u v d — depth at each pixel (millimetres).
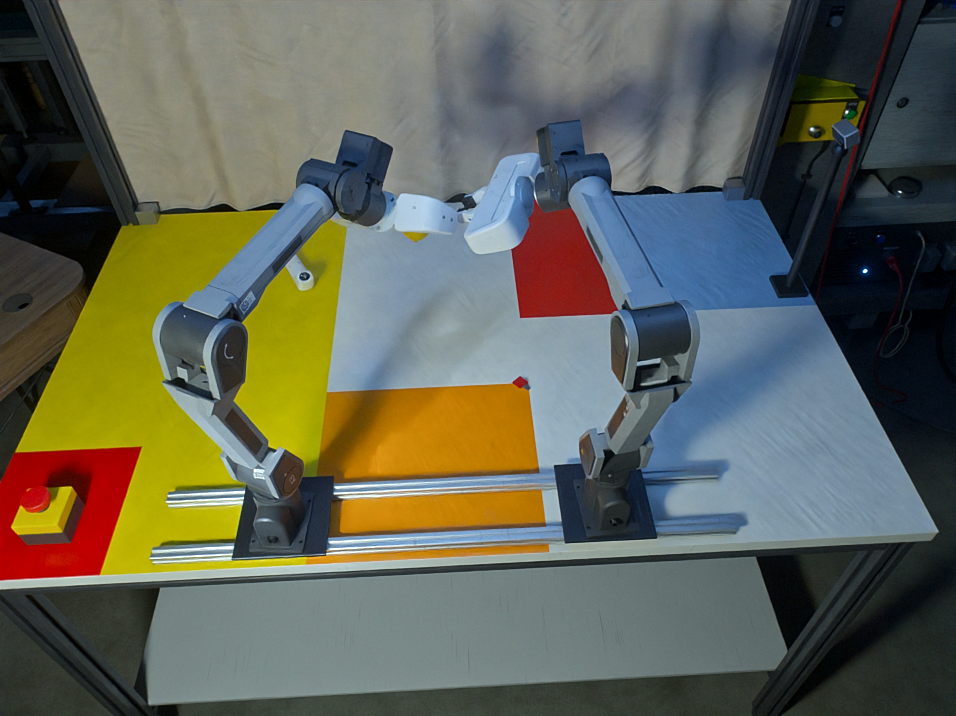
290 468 1024
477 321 1467
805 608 1977
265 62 1506
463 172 1733
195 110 1583
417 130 1635
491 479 1186
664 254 1603
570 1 1444
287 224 907
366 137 1008
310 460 1241
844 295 2317
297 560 1114
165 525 1159
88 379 1376
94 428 1295
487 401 1324
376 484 1182
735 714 1796
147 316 1492
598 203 935
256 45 1481
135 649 1929
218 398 834
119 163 1617
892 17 1689
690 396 1325
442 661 1666
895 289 2333
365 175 1015
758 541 1125
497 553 1117
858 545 1174
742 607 1743
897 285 2346
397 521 1157
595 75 1561
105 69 1499
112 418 1310
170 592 1791
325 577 1160
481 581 1798
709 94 1605
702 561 1826
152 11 1430
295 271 1551
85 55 1471
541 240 1644
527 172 1122
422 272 1574
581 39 1497
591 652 1675
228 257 1619
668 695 1829
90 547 1134
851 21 1689
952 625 1940
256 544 1099
